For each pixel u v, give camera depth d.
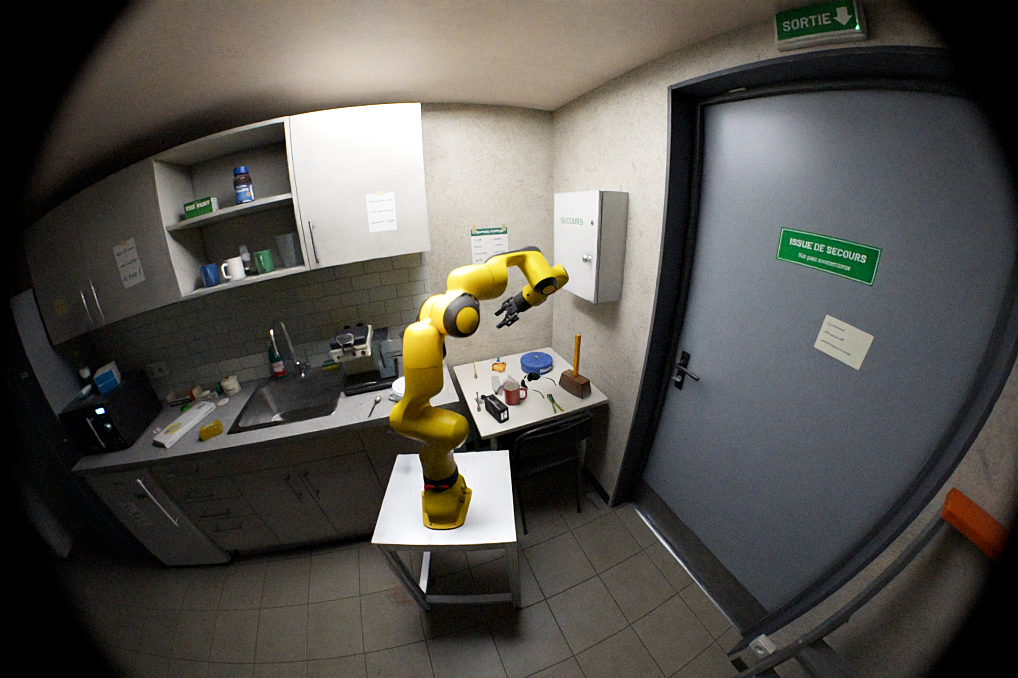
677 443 1.277
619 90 0.936
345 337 1.161
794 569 0.704
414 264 1.483
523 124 1.378
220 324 1.164
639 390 1.265
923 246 0.333
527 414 1.368
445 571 1.309
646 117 0.872
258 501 1.051
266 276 0.969
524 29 0.624
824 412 0.644
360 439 1.149
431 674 0.846
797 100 0.501
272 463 1.019
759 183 0.707
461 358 1.818
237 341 1.235
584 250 1.203
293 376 1.381
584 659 0.908
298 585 1.114
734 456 0.980
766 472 0.846
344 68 0.703
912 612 0.228
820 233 0.579
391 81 0.882
